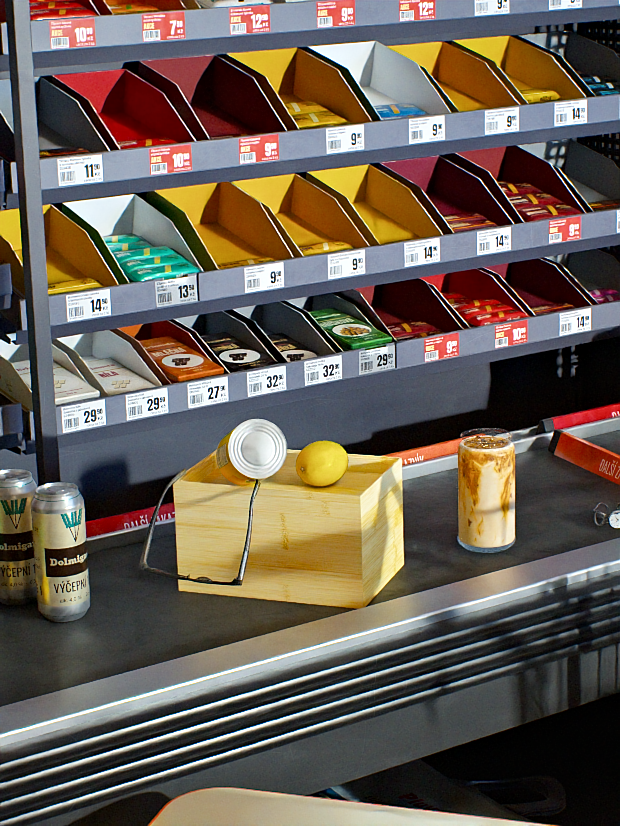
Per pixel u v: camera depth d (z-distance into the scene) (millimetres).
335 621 2389
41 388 2725
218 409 3000
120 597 2548
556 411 3743
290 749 2304
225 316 3181
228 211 3180
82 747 2119
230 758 2235
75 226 2965
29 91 2624
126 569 2651
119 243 3046
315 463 2529
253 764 2278
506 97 3264
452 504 2883
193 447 3297
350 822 2065
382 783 2870
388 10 3018
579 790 2901
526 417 3704
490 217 3331
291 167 2994
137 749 2160
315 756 2328
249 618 2462
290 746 2303
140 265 2924
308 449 2542
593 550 2611
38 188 2660
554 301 3496
